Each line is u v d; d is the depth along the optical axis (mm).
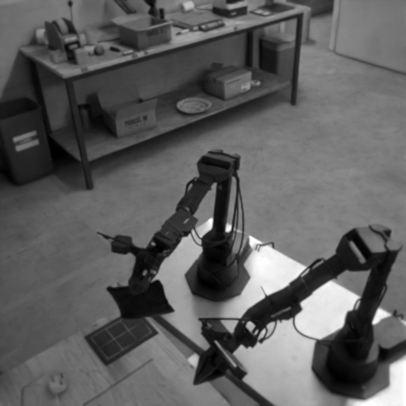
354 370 1247
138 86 4288
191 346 1436
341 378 1279
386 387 1268
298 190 3502
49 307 2653
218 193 1468
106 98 3862
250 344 1111
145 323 1483
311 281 1094
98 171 3800
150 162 3889
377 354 1255
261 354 1364
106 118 3842
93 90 4024
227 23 3843
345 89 4966
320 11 7342
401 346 1336
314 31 6613
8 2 3320
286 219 3229
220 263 1548
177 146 4091
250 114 4554
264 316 1114
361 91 4913
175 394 1283
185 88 4546
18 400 1286
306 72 5384
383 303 2604
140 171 3781
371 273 1153
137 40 3342
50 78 3745
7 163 3564
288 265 1655
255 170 3742
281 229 3144
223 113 4589
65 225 3248
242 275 1610
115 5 3819
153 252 1195
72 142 3738
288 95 4886
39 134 3563
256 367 1330
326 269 1089
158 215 3307
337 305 1503
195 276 1613
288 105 4692
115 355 1390
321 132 4218
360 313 1215
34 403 1274
